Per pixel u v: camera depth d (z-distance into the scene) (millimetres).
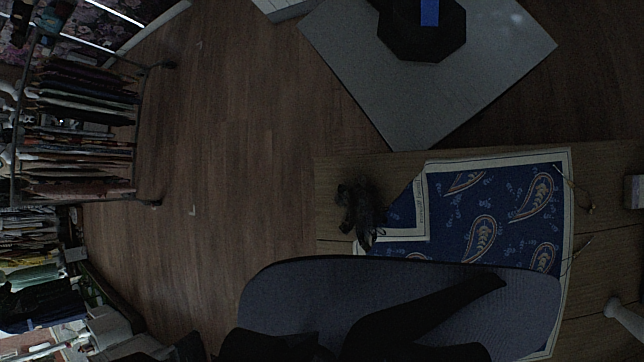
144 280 1955
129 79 1518
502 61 383
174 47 1882
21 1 828
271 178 1375
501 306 126
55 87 1031
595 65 684
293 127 1333
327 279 138
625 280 183
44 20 1135
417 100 454
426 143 444
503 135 912
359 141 1184
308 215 1273
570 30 737
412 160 365
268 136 1397
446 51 423
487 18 393
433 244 344
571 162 258
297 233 1294
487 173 317
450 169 341
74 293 1977
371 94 492
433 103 441
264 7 1256
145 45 2151
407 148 459
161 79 1923
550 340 239
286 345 75
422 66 451
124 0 1541
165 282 1793
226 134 1532
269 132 1395
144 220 1936
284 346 73
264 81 1431
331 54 532
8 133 1591
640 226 180
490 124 938
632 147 198
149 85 2013
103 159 1369
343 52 520
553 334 239
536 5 813
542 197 278
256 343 67
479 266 135
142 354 51
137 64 1690
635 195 179
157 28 2075
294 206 1309
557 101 796
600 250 221
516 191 296
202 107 1647
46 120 2302
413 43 449
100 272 2539
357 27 509
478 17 401
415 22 381
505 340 121
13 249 1685
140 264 1981
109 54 1426
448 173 341
